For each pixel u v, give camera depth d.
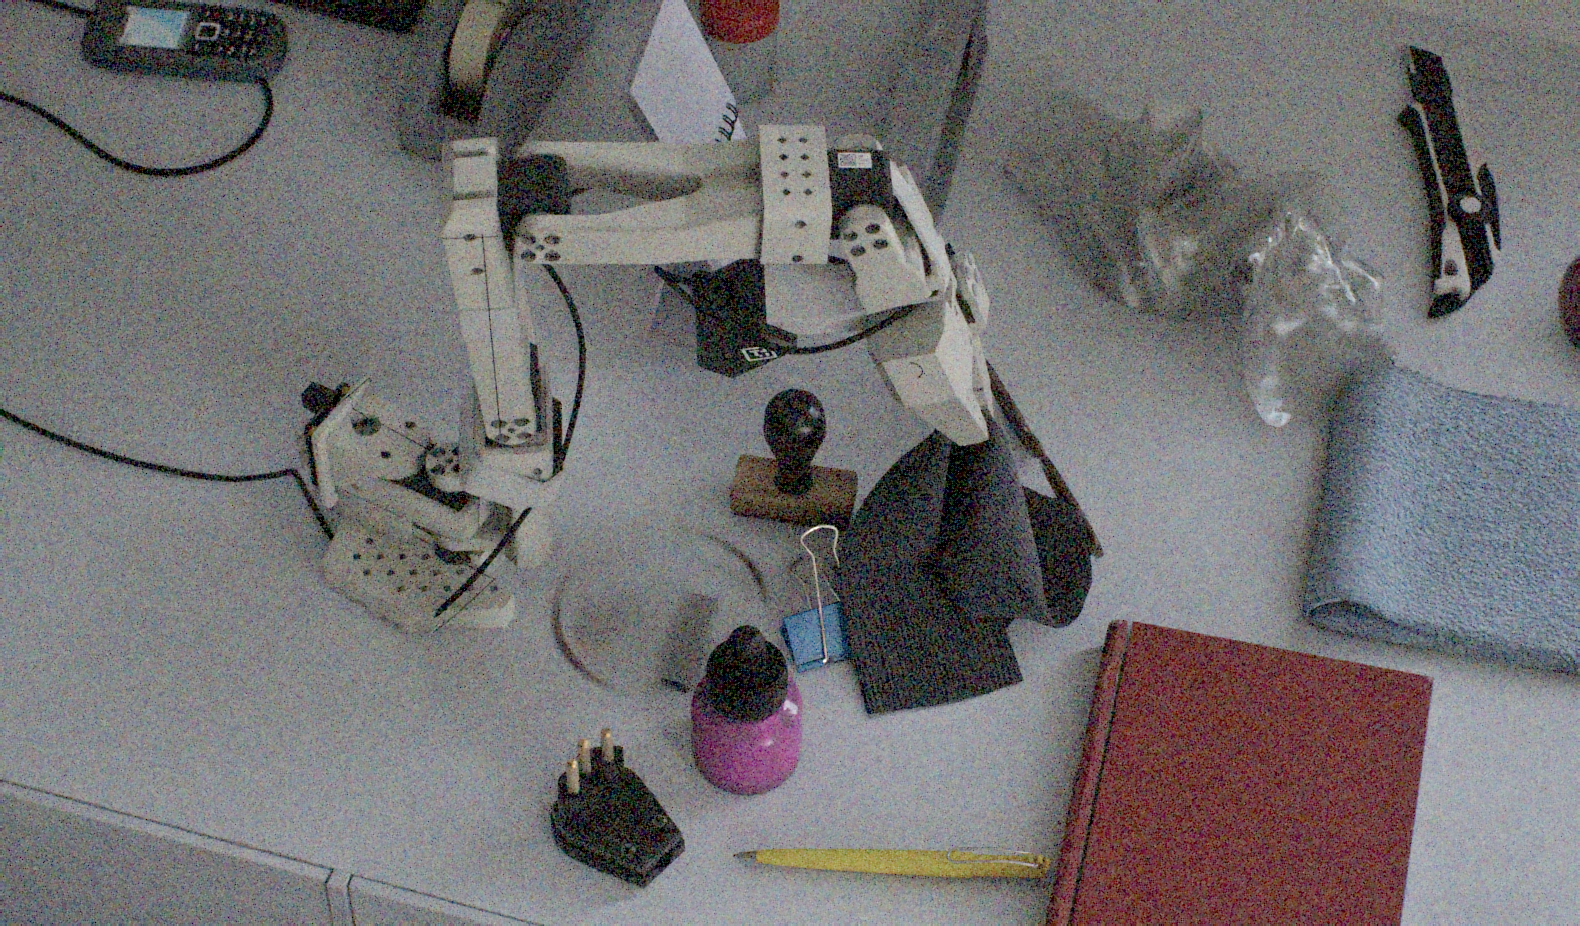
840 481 1.634
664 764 1.554
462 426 1.558
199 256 1.747
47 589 1.613
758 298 1.490
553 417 1.581
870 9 1.867
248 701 1.574
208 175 1.783
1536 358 1.713
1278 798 1.522
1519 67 1.843
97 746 1.557
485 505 1.581
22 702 1.572
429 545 1.612
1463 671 1.591
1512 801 1.546
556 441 1.573
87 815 1.534
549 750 1.558
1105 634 1.603
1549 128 1.814
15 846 1.575
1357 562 1.598
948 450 1.561
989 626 1.595
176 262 1.745
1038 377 1.702
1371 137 1.809
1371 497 1.624
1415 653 1.598
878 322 1.486
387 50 1.843
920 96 1.740
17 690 1.576
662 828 1.511
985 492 1.558
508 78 1.754
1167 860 1.501
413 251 1.751
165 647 1.593
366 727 1.565
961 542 1.570
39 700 1.573
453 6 1.784
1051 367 1.706
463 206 1.414
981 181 1.786
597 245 1.425
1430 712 1.577
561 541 1.634
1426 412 1.668
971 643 1.587
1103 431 1.680
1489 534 1.630
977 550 1.565
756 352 1.497
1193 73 1.838
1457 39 1.856
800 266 1.496
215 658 1.589
